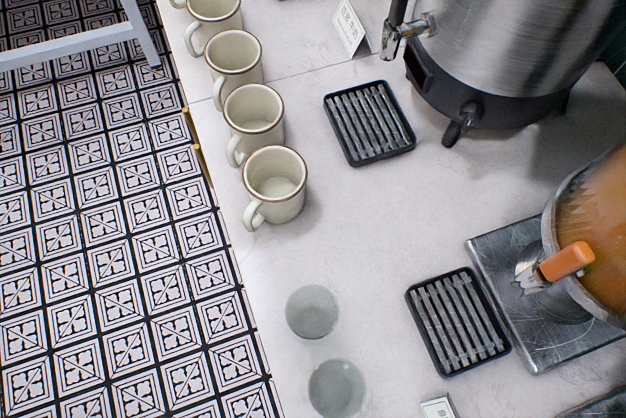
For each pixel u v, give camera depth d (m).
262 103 0.667
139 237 1.574
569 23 0.447
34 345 1.422
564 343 0.574
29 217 1.589
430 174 0.684
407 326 0.594
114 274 1.520
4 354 1.408
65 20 1.949
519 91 0.543
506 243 0.625
